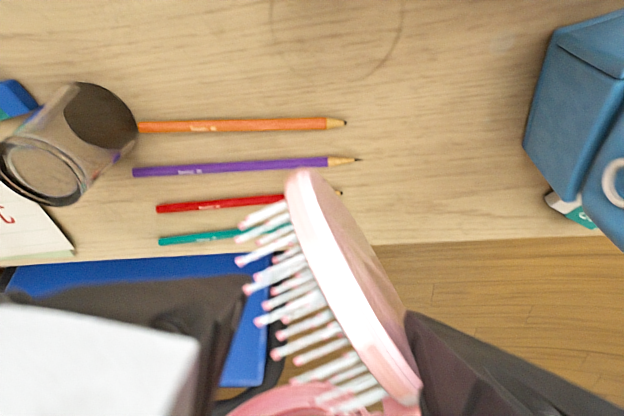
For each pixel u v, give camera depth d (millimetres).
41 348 52
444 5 199
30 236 333
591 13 201
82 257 356
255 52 221
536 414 65
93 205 311
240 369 378
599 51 174
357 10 203
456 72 221
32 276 478
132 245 340
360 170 270
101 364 51
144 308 72
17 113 248
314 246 96
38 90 248
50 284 467
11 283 477
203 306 81
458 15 202
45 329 55
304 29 211
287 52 220
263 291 416
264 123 244
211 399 85
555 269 1344
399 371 94
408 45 213
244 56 223
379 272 146
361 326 90
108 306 69
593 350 1625
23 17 221
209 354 74
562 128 197
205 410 82
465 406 77
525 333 1603
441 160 260
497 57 214
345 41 214
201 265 445
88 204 311
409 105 236
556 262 1321
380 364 92
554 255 1300
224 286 102
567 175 196
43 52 232
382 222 300
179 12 210
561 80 196
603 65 170
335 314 92
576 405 74
